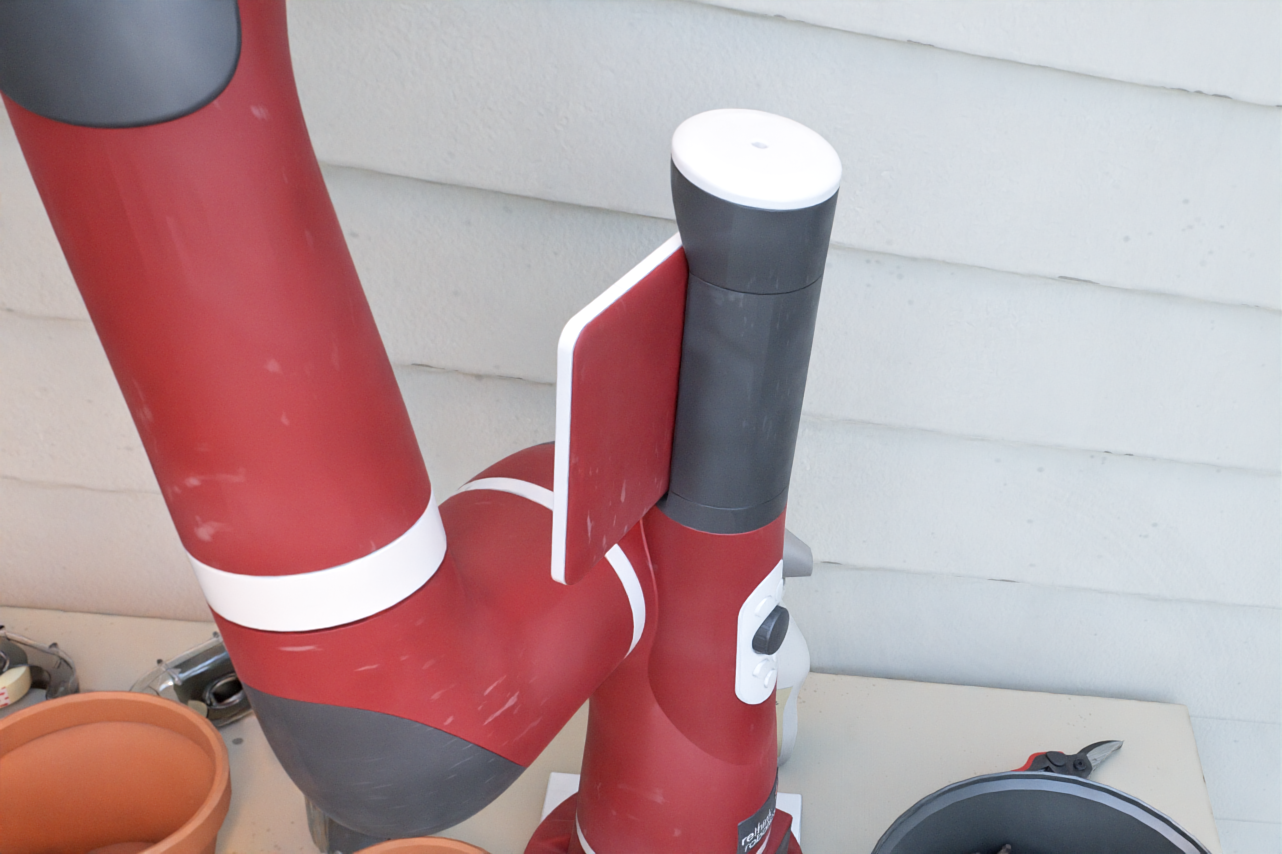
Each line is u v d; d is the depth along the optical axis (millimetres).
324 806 793
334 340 647
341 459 670
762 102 1018
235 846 1124
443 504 879
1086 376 1193
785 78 1009
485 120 1010
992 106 1034
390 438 691
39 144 589
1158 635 1409
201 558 692
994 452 1243
